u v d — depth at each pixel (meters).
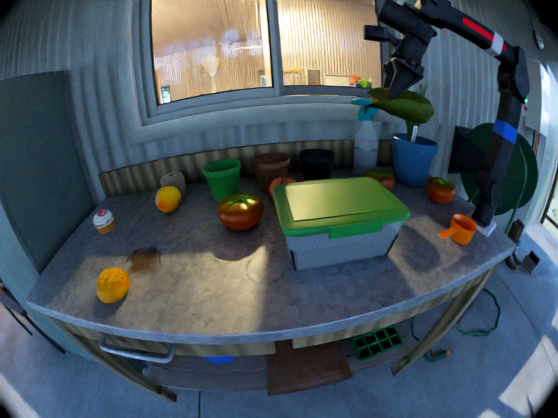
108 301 0.265
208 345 0.298
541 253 0.943
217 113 0.612
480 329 0.752
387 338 0.720
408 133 0.563
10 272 0.346
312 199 0.338
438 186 0.454
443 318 0.497
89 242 0.428
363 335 0.760
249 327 0.255
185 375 0.675
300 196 0.349
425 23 0.221
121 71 0.484
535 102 0.454
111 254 0.388
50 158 0.439
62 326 0.294
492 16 0.307
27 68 0.308
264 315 0.271
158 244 0.418
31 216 0.352
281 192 0.369
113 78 0.492
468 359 0.631
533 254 0.921
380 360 0.677
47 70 0.377
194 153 0.648
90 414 0.440
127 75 0.497
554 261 0.734
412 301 0.261
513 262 1.011
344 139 0.679
